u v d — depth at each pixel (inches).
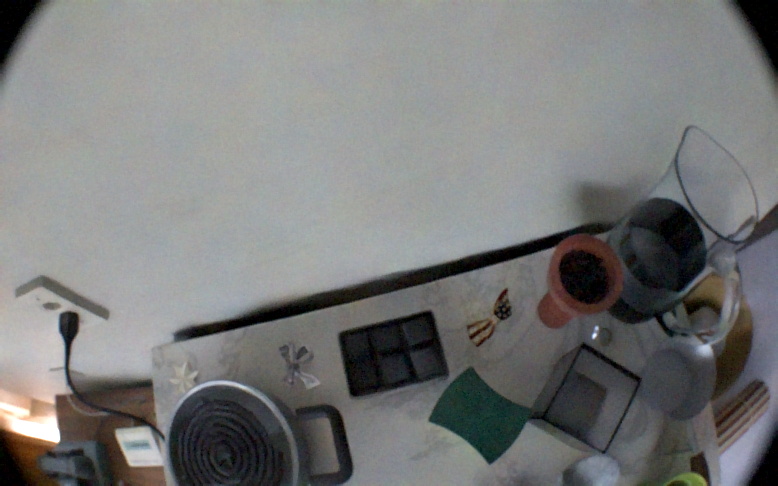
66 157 7.03
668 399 13.30
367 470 14.41
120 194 8.96
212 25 5.82
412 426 14.99
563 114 10.27
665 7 6.51
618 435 13.27
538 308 16.08
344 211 12.60
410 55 7.68
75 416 25.64
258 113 8.18
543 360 15.31
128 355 21.24
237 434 13.47
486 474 13.68
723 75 8.82
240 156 9.24
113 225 9.98
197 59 6.38
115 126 6.98
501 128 10.46
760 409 30.31
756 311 41.47
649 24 7.12
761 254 44.96
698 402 11.96
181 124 7.72
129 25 5.03
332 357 16.65
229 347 17.42
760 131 12.57
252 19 6.00
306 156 9.90
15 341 15.63
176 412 14.16
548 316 15.19
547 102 9.72
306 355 16.83
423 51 7.64
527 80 8.87
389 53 7.54
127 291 13.81
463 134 10.42
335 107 8.62
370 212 13.00
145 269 12.71
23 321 13.65
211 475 12.88
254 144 9.01
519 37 7.57
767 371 36.75
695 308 42.24
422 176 11.82
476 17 6.97
